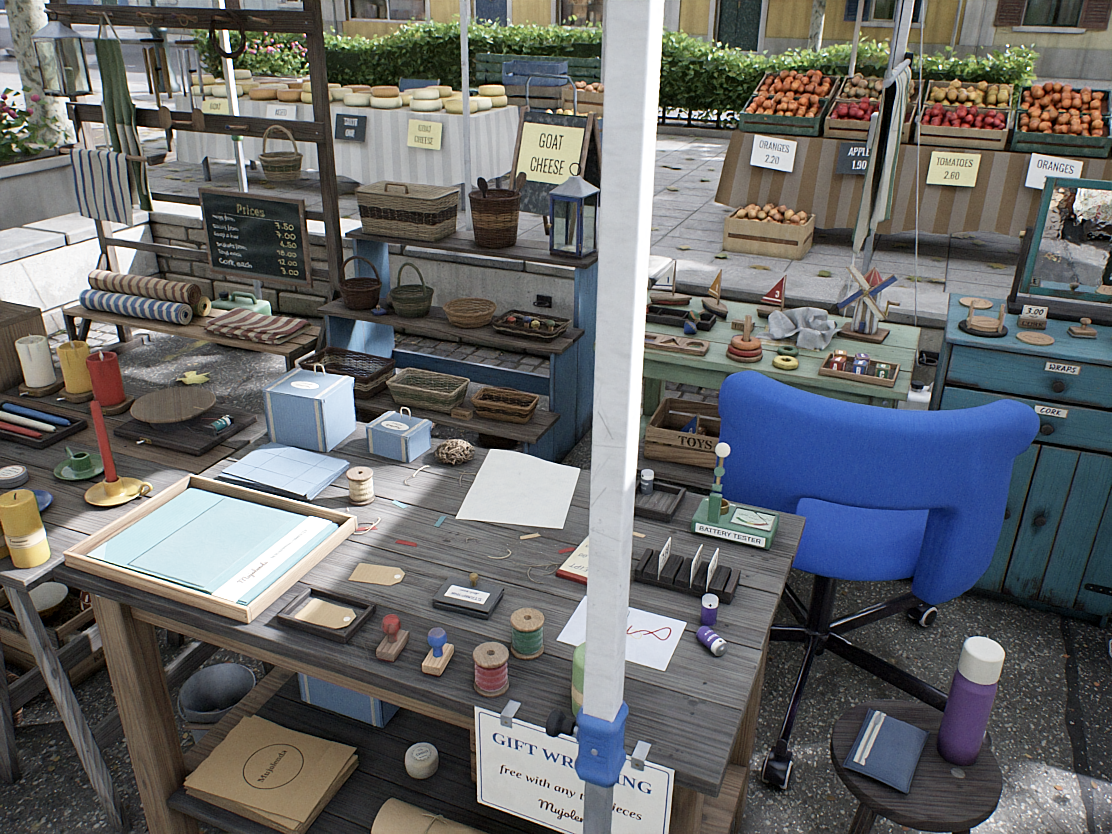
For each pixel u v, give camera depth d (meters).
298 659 1.434
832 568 2.131
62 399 2.309
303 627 1.453
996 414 1.859
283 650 1.439
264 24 3.591
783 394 1.904
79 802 2.129
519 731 1.299
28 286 4.678
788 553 1.678
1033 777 2.235
